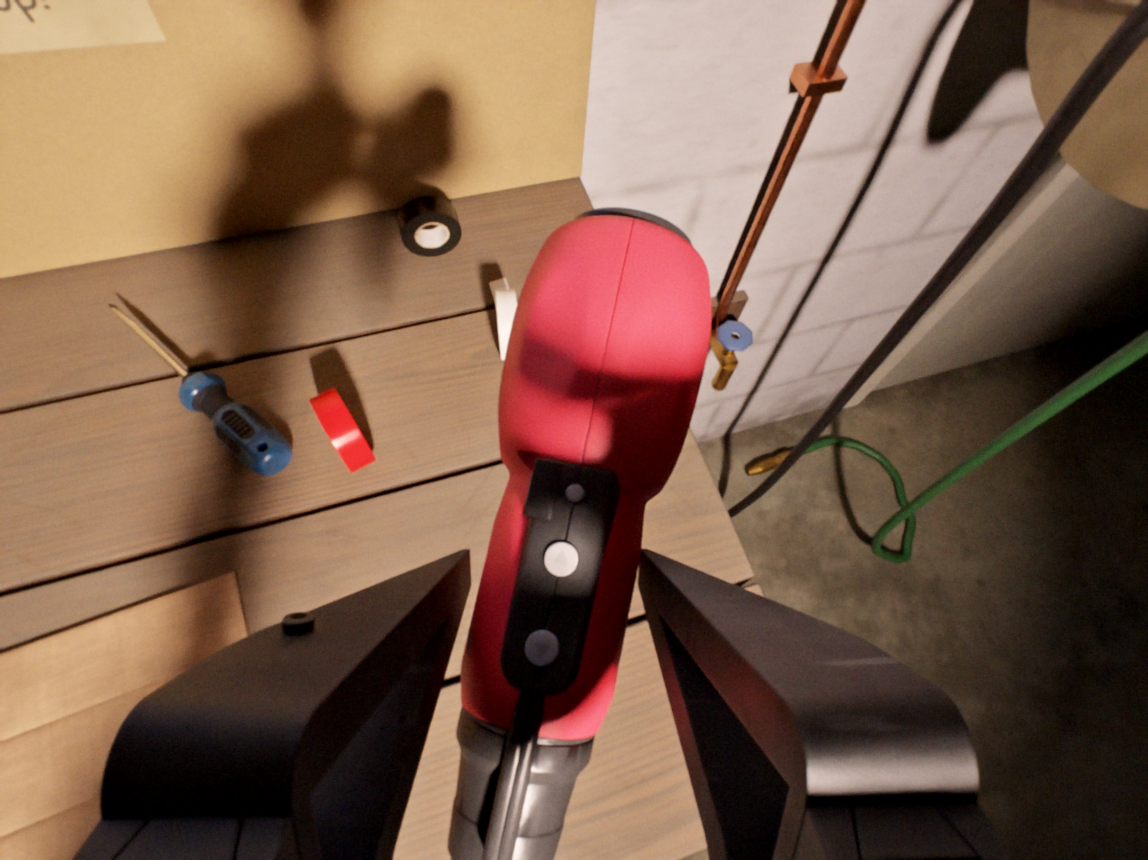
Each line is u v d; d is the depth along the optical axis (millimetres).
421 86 484
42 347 493
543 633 118
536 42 482
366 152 519
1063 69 520
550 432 124
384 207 573
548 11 465
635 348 123
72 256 517
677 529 467
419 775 386
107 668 394
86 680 391
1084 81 449
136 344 500
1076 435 1560
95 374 486
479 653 124
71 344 496
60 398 479
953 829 65
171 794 63
